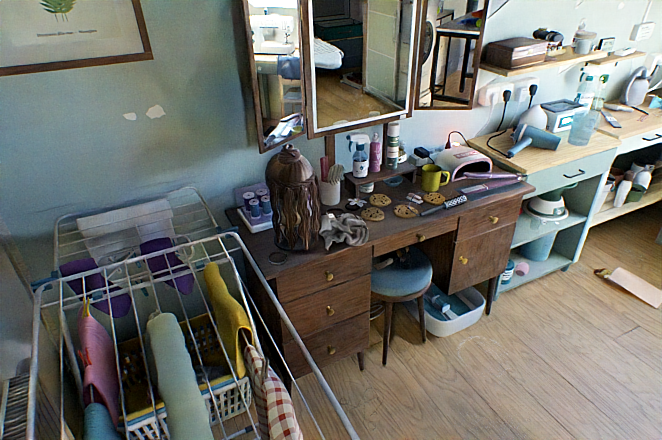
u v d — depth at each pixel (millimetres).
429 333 2245
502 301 2423
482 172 1856
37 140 1420
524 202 2542
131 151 1560
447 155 1997
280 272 1483
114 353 1151
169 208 1660
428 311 2332
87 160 1511
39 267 1611
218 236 1419
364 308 1803
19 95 1346
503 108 2284
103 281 1384
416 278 1883
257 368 988
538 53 1965
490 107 2239
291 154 1400
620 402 1919
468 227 1858
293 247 1513
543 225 2357
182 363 989
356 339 1877
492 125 2307
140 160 1588
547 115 2256
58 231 1580
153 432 1782
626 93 2498
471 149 2032
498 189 1887
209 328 2000
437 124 2135
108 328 1855
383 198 1832
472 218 1841
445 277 2001
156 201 1595
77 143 1474
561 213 2421
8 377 1251
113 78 1431
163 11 1406
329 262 1592
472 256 1969
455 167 1930
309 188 1429
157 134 1572
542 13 2102
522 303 2409
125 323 1880
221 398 1766
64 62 1340
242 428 1847
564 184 2132
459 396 1949
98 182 1561
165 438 1789
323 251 1563
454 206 1778
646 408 1897
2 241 1516
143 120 1530
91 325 1113
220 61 1551
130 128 1523
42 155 1446
